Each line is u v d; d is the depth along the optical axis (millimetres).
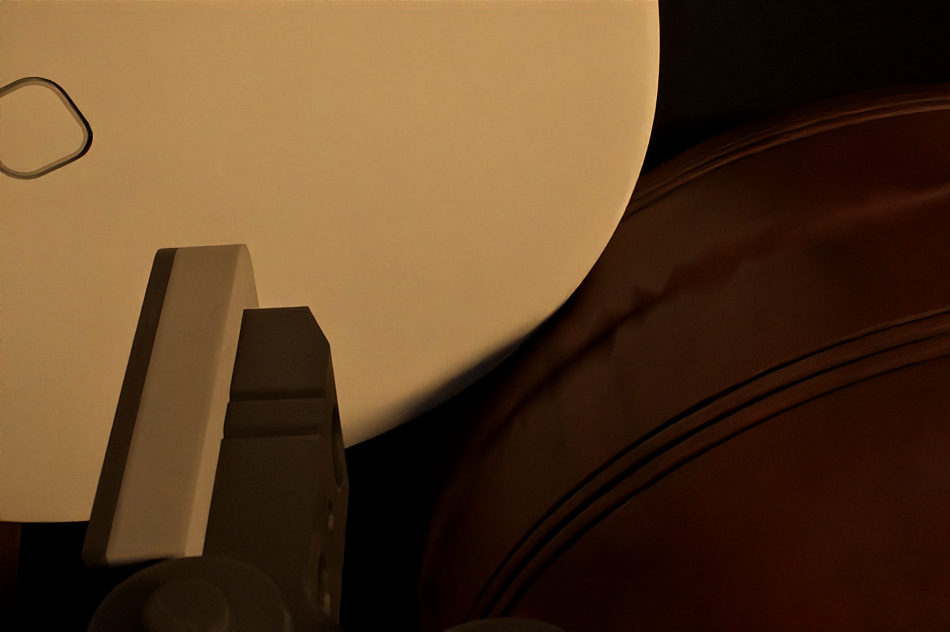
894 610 171
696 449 175
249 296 137
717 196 193
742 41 221
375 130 173
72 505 208
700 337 181
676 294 186
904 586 170
